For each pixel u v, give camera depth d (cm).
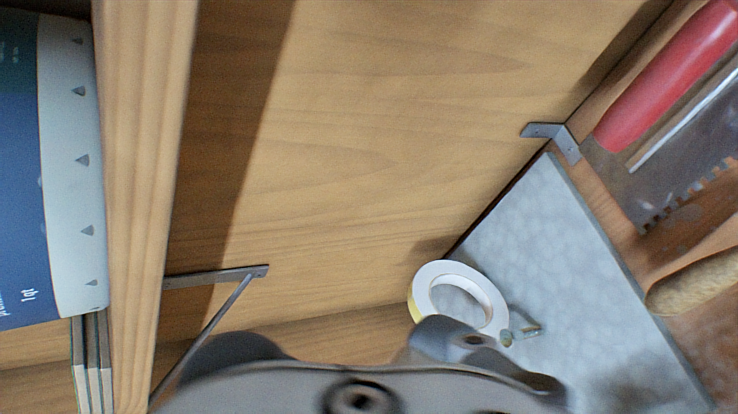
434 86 42.9
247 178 44.9
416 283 59.7
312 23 33.7
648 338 45.9
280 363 5.9
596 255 50.3
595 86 50.8
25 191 18.2
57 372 61.7
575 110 53.3
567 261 53.5
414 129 47.0
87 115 19.4
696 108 41.5
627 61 47.5
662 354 44.8
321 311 77.2
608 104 49.5
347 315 80.7
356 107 41.9
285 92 38.0
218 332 71.1
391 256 68.8
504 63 43.4
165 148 14.0
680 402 43.6
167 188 15.4
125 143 13.3
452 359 13.9
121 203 15.2
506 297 61.8
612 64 48.6
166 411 5.4
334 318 79.6
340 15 33.9
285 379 5.5
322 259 62.8
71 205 19.1
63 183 18.8
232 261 56.1
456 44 39.6
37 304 20.6
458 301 70.1
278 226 53.2
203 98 35.9
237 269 57.2
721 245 41.1
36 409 58.7
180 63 11.9
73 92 19.3
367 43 36.6
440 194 58.9
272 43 34.0
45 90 18.8
